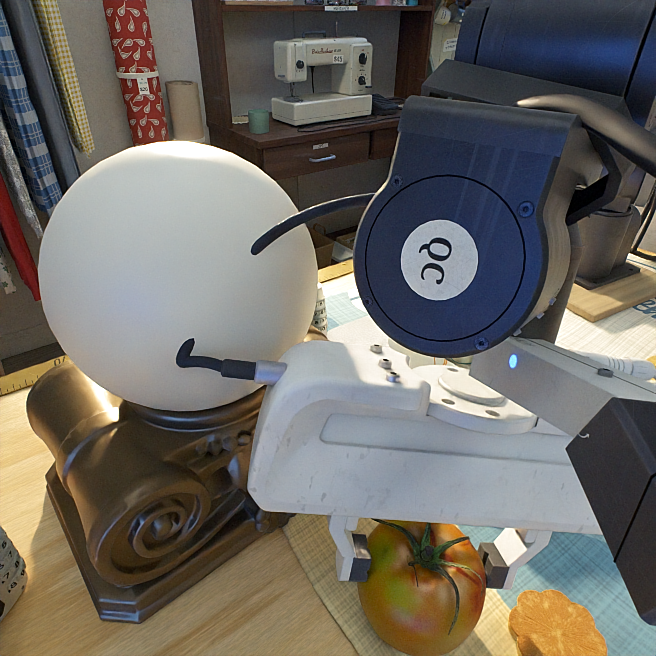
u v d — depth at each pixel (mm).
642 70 152
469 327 137
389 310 150
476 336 137
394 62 2362
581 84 163
